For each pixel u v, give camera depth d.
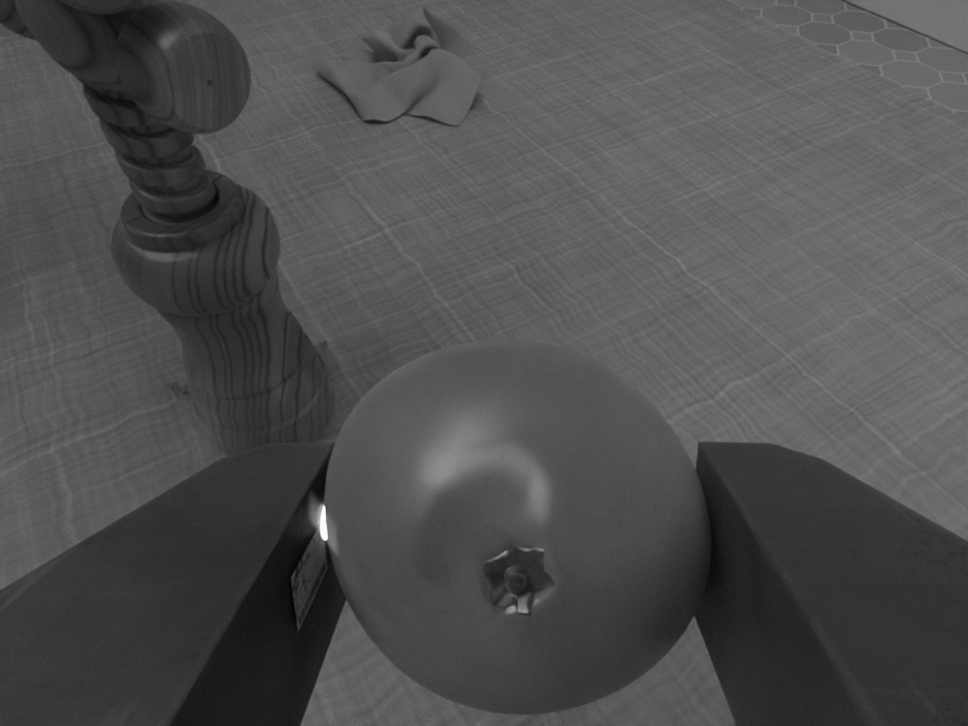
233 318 0.212
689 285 0.326
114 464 0.263
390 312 0.316
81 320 0.314
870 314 0.312
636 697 0.207
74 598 0.064
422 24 0.439
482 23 0.518
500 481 0.067
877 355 0.296
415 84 0.426
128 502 0.252
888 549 0.068
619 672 0.072
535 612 0.065
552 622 0.065
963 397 0.280
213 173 0.206
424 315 0.314
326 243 0.349
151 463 0.263
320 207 0.369
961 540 0.070
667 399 0.281
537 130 0.418
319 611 0.087
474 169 0.392
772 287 0.325
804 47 0.487
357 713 0.205
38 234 0.355
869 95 0.442
